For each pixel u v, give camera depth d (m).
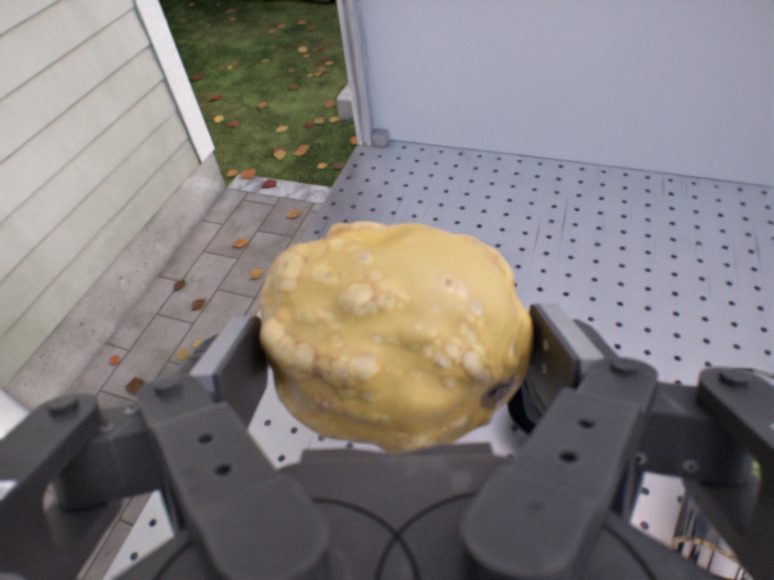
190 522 0.065
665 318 0.489
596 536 0.062
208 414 0.085
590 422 0.078
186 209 1.951
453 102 0.643
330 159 2.247
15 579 0.069
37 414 0.096
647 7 0.501
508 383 0.133
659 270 0.528
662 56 0.529
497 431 0.431
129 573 0.062
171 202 1.865
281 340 0.127
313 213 2.022
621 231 0.570
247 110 2.573
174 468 0.072
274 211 2.049
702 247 0.543
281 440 0.441
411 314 0.116
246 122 2.501
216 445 0.076
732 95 0.535
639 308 0.499
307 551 0.054
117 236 1.649
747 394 0.091
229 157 2.320
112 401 1.541
